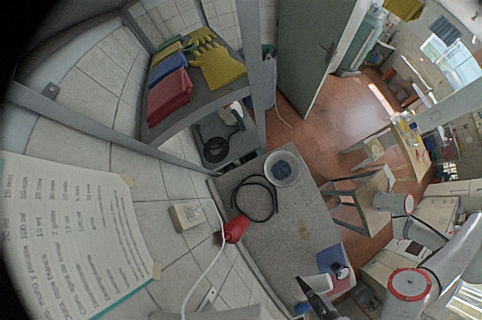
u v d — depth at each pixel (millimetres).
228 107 478
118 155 136
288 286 508
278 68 1285
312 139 1535
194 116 221
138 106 210
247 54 141
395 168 1314
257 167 590
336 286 498
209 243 331
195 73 227
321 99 1631
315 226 552
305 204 567
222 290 245
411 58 868
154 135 204
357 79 1741
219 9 386
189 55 245
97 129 77
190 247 246
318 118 1580
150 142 202
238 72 210
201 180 493
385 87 1758
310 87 1052
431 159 1461
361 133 1559
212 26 522
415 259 686
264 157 596
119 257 77
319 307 162
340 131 1556
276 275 519
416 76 916
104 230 73
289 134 1543
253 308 76
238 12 67
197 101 212
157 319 57
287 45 853
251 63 162
